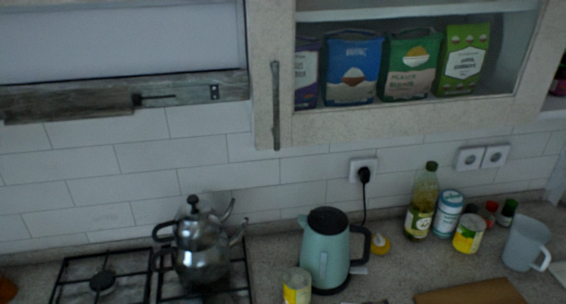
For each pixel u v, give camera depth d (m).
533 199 1.491
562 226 1.389
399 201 1.390
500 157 1.331
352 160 1.240
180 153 1.136
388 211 1.399
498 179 1.410
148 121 1.064
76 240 1.249
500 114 0.834
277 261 1.267
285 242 1.332
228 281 1.201
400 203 1.396
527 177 1.429
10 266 1.256
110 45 0.657
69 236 1.235
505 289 1.161
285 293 1.093
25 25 0.619
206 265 1.107
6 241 1.206
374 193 1.349
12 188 1.109
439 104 0.795
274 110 0.692
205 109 1.072
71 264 1.261
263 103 0.729
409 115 0.798
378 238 1.291
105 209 1.201
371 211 1.385
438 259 1.272
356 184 1.313
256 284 1.197
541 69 0.788
